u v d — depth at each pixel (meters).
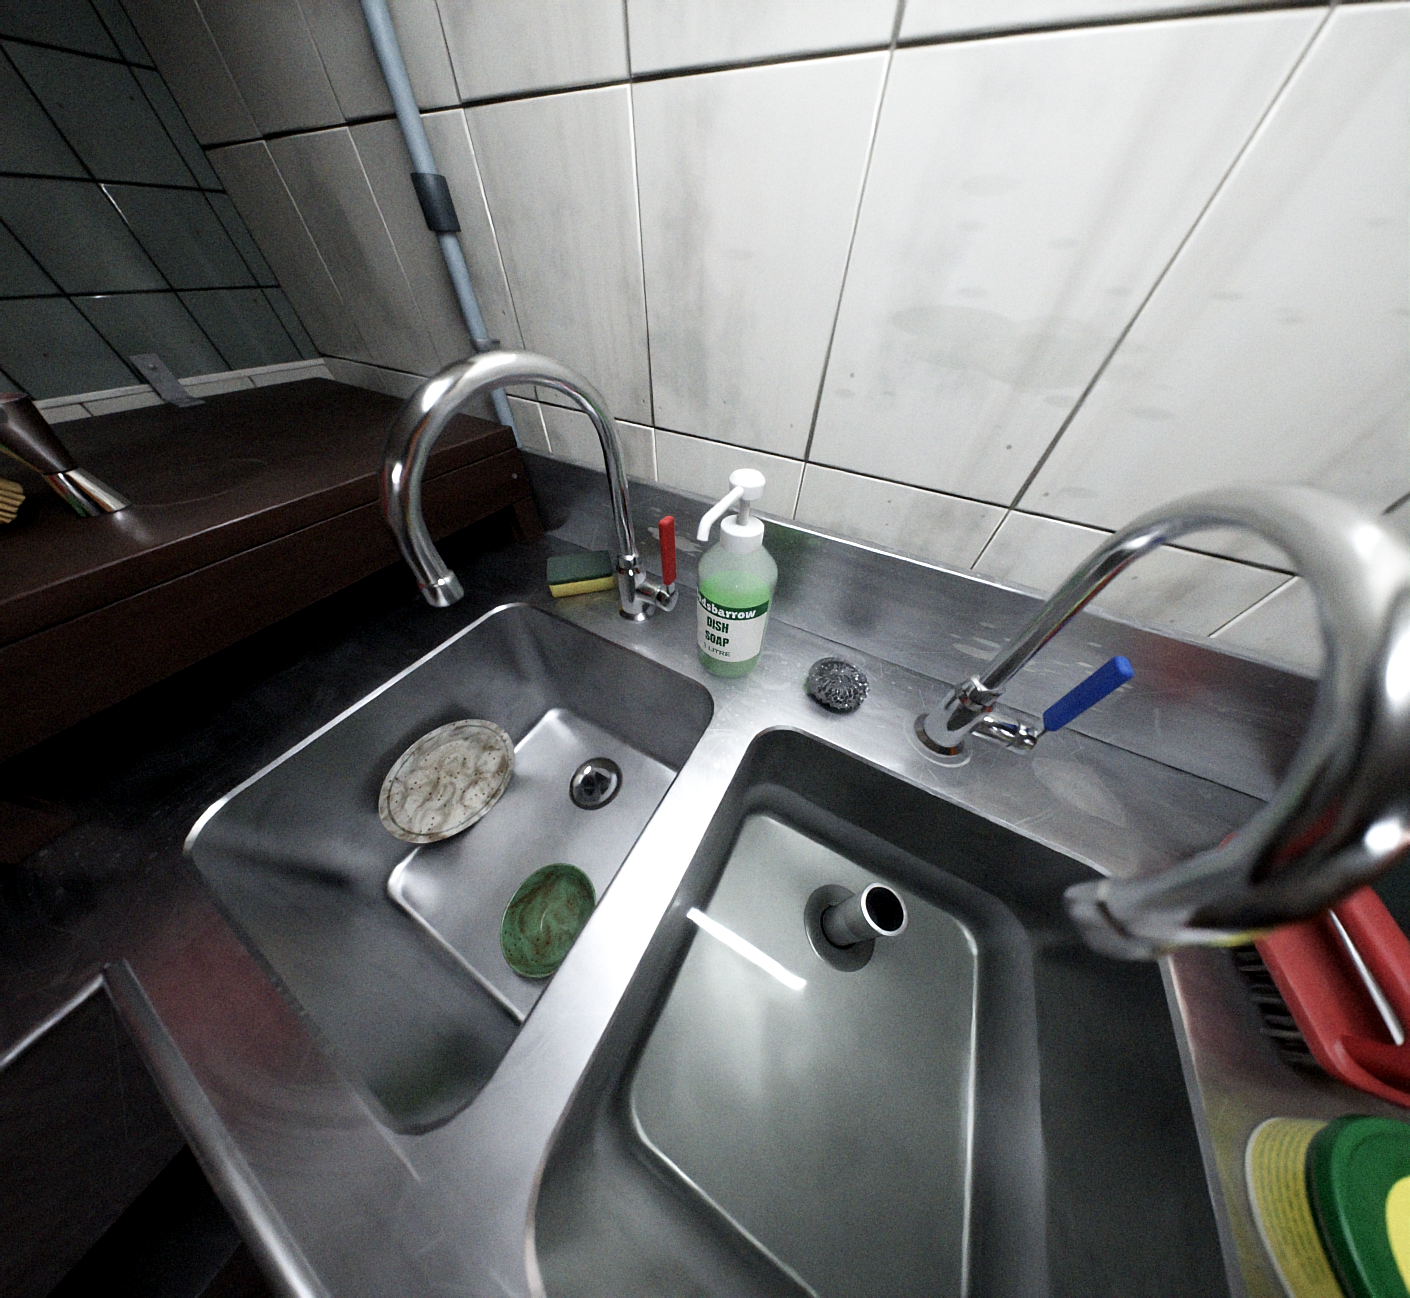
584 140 0.321
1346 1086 0.233
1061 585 0.262
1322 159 0.184
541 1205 0.206
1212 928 0.111
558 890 0.503
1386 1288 0.156
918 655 0.456
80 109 0.448
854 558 0.416
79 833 0.310
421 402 0.215
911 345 0.304
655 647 0.489
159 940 0.265
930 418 0.329
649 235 0.342
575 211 0.358
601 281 0.387
